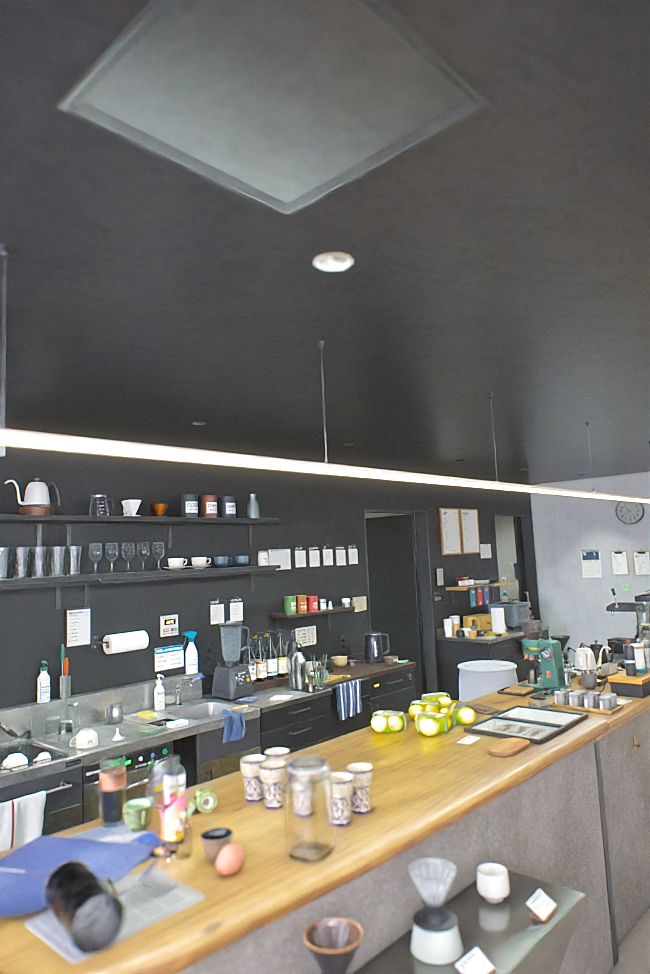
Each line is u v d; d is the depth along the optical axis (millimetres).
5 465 3406
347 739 2615
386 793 2007
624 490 7054
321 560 5049
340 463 5261
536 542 7690
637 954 2707
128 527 3881
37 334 2070
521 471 6367
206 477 4339
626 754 3059
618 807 2924
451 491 6517
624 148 1232
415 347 2372
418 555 6171
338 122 1124
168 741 3240
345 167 1255
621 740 3035
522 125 1152
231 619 4354
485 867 1939
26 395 2788
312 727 3982
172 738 3257
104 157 1190
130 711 3683
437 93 1063
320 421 3594
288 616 4462
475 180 1317
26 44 926
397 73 1015
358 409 3340
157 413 3230
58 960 1227
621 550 7039
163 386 2743
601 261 1720
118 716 3480
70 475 3657
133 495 3929
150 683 3793
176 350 2286
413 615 6120
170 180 1270
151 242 1511
